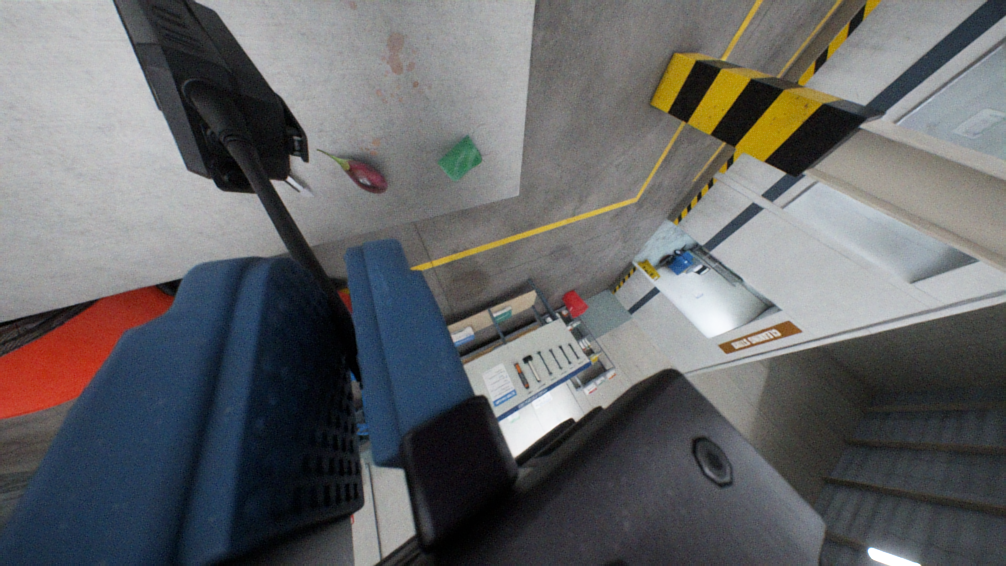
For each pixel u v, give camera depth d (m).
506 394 2.299
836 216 2.752
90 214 0.362
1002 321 3.683
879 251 2.420
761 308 6.286
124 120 0.312
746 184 2.943
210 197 0.413
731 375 5.112
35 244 0.359
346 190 0.510
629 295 5.583
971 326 3.921
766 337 3.348
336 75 0.371
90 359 0.694
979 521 2.755
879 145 1.085
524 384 2.370
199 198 0.407
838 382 5.246
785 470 4.166
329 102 0.391
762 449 4.327
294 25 0.317
